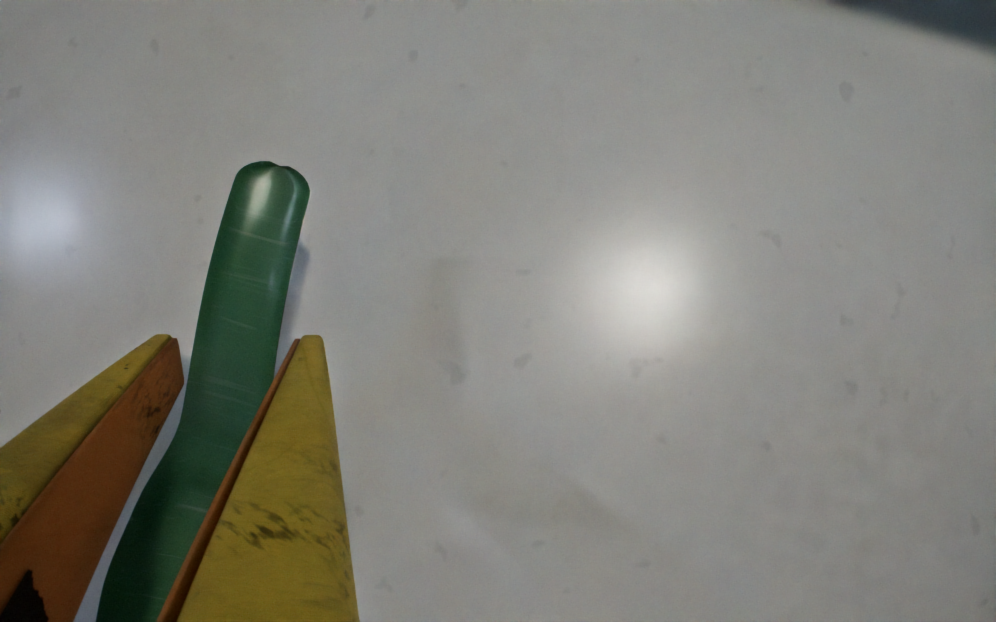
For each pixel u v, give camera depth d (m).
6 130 0.167
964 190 0.169
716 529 0.161
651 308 0.165
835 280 0.166
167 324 0.163
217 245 0.124
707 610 0.159
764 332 0.165
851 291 0.166
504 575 0.159
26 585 0.078
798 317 0.165
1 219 0.165
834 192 0.168
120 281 0.164
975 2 0.174
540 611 0.158
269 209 0.126
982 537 0.161
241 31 0.170
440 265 0.165
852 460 0.162
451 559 0.159
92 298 0.164
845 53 0.172
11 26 0.170
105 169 0.167
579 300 0.165
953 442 0.163
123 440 0.112
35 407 0.161
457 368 0.163
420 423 0.162
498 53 0.170
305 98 0.169
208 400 0.135
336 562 0.079
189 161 0.167
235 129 0.168
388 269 0.165
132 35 0.170
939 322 0.166
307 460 0.098
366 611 0.158
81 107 0.168
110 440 0.108
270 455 0.098
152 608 0.151
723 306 0.165
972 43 0.173
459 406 0.162
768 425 0.163
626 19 0.172
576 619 0.158
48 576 0.084
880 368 0.164
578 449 0.162
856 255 0.167
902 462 0.162
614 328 0.165
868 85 0.171
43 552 0.084
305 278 0.165
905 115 0.171
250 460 0.098
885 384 0.164
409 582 0.159
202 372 0.132
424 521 0.160
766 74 0.171
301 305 0.164
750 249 0.167
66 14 0.171
